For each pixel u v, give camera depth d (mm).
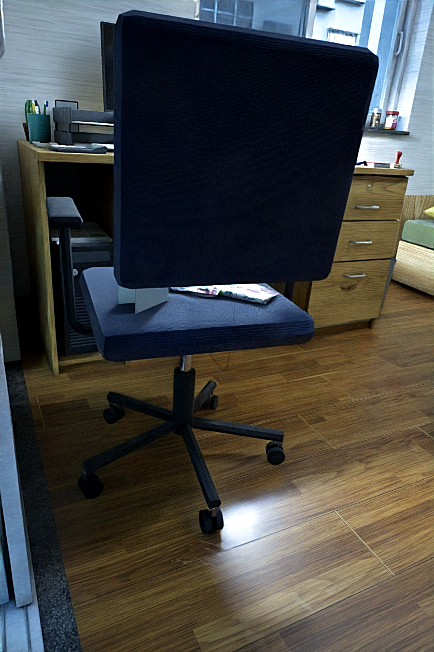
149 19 601
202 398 1366
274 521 1095
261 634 845
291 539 1050
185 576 944
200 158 704
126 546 1000
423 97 2722
